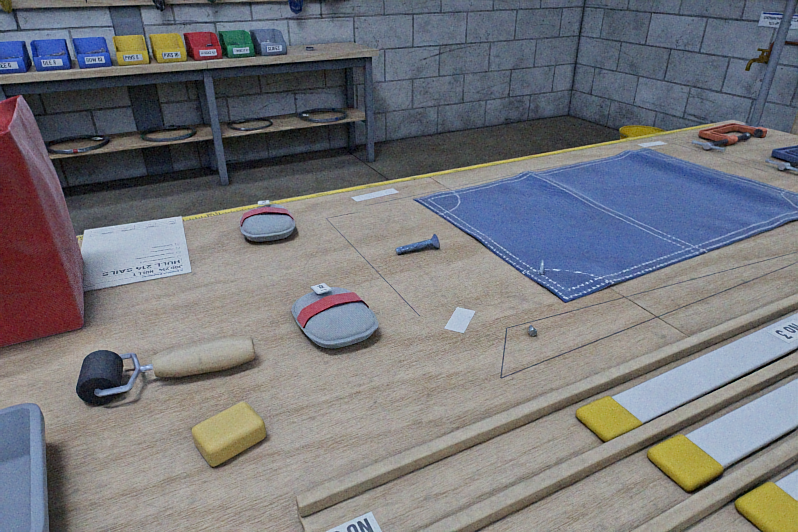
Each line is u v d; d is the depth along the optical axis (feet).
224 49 10.116
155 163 11.354
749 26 10.967
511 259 2.615
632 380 1.805
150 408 1.749
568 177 3.616
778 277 2.474
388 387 1.834
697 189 3.428
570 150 4.154
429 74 13.338
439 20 12.855
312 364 1.940
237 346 1.872
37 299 2.028
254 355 1.908
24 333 2.039
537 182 3.497
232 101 11.518
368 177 11.286
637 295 2.341
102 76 9.036
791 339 1.955
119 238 2.818
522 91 14.827
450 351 2.004
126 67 9.136
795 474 1.441
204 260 2.621
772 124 10.984
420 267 2.559
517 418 1.600
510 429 1.609
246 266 2.569
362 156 12.518
